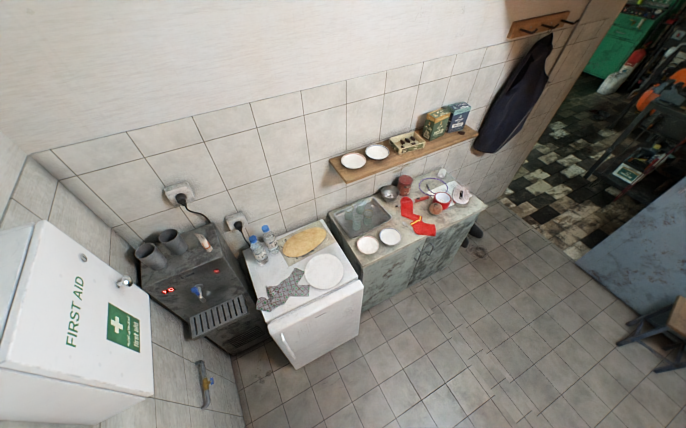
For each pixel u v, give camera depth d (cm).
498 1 117.6
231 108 94.6
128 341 64.8
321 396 171.5
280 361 184.9
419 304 210.4
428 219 157.1
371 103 121.9
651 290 190.5
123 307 68.4
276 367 182.5
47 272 50.1
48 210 75.6
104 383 53.1
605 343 190.8
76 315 52.7
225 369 167.5
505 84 158.7
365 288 164.7
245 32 82.0
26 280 45.7
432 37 114.3
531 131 216.2
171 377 103.4
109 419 67.6
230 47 82.8
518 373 179.1
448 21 112.7
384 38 104.5
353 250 143.4
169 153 95.1
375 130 134.5
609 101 421.5
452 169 197.9
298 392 173.0
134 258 111.9
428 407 167.3
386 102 125.6
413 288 219.2
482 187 246.7
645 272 189.8
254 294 162.9
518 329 197.5
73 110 75.5
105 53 70.8
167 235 108.2
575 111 402.2
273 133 108.9
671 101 231.4
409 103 132.9
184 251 111.1
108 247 96.8
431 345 190.8
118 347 60.7
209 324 126.0
